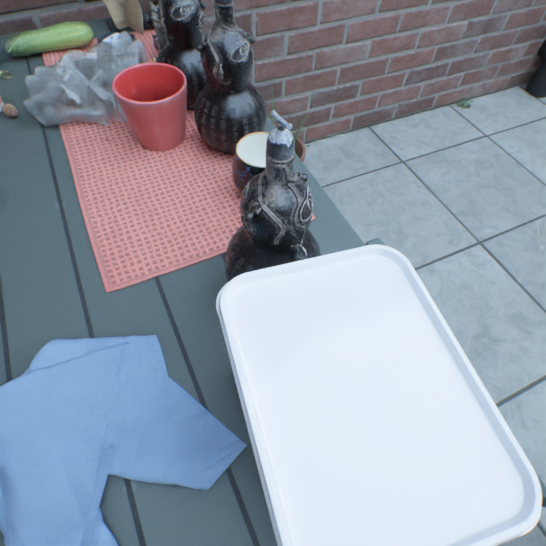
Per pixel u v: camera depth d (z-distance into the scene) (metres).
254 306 0.308
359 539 0.224
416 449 0.253
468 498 0.238
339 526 0.227
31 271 0.487
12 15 0.880
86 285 0.479
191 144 0.632
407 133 1.668
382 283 0.325
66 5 0.909
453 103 1.834
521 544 0.852
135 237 0.520
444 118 1.743
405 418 0.264
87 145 0.622
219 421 0.395
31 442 0.355
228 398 0.408
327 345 0.292
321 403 0.267
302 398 0.269
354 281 0.325
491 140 1.669
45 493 0.338
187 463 0.362
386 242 1.321
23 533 0.319
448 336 0.292
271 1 1.102
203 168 0.601
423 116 1.745
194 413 0.397
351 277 0.327
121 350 0.412
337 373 0.280
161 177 0.586
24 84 0.716
